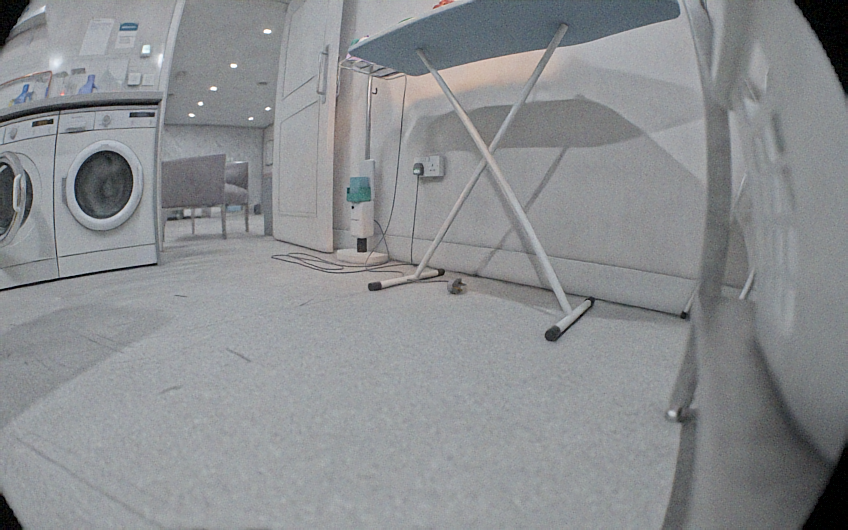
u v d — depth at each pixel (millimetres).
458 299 1057
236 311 871
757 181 175
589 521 251
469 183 1059
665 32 719
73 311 717
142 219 1372
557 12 692
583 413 446
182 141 6477
